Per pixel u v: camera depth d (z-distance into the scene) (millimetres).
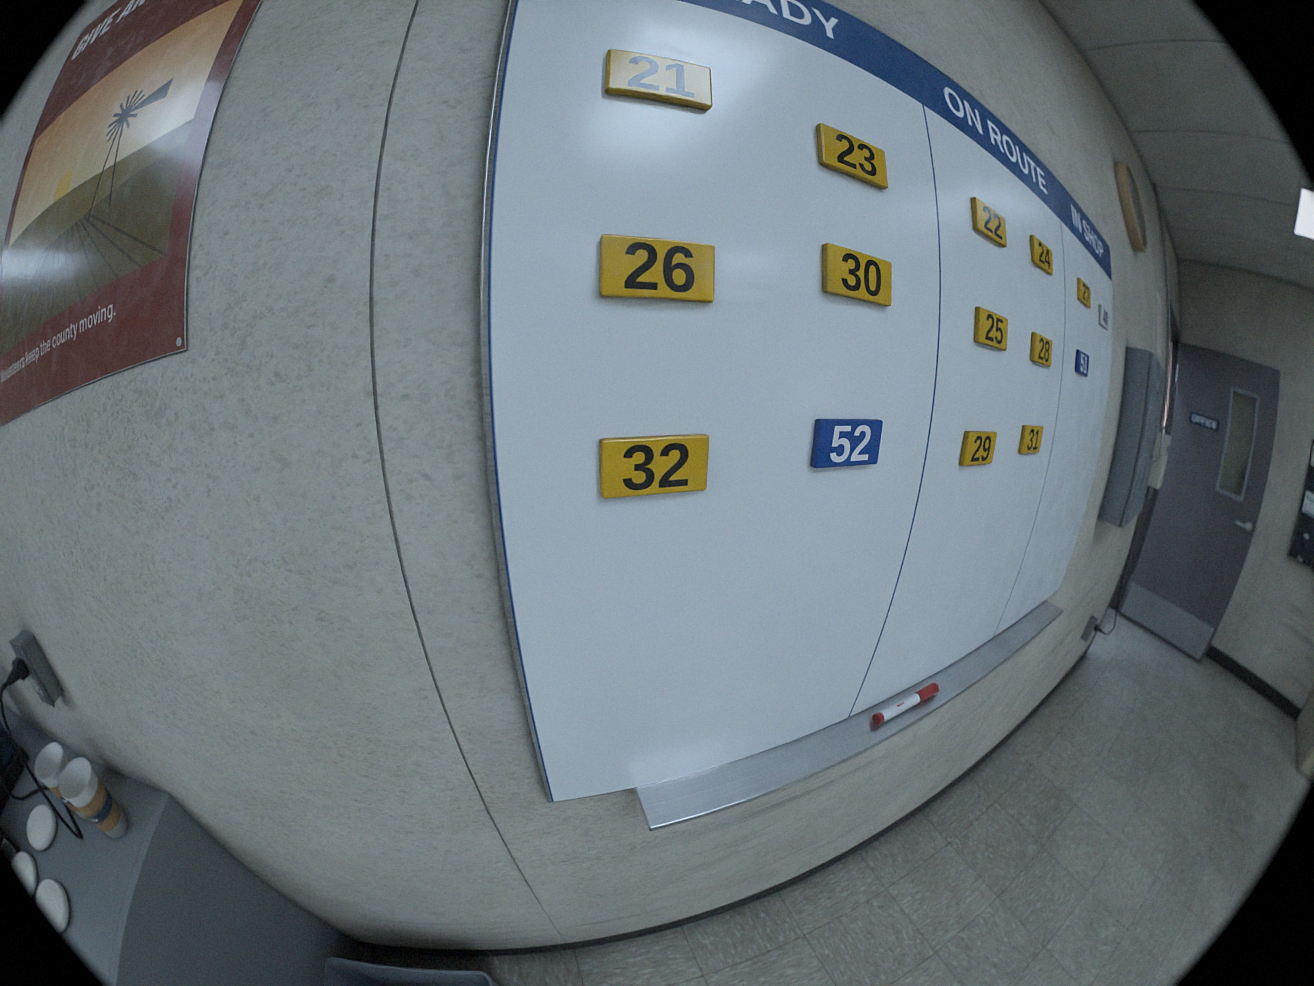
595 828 437
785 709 426
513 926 526
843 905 725
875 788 683
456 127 196
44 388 103
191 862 198
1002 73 272
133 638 200
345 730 299
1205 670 787
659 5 179
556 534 286
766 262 268
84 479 152
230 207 158
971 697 697
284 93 139
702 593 336
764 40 206
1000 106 290
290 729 281
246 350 198
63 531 143
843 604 395
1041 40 259
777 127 236
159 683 219
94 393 142
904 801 834
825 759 424
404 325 231
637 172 227
